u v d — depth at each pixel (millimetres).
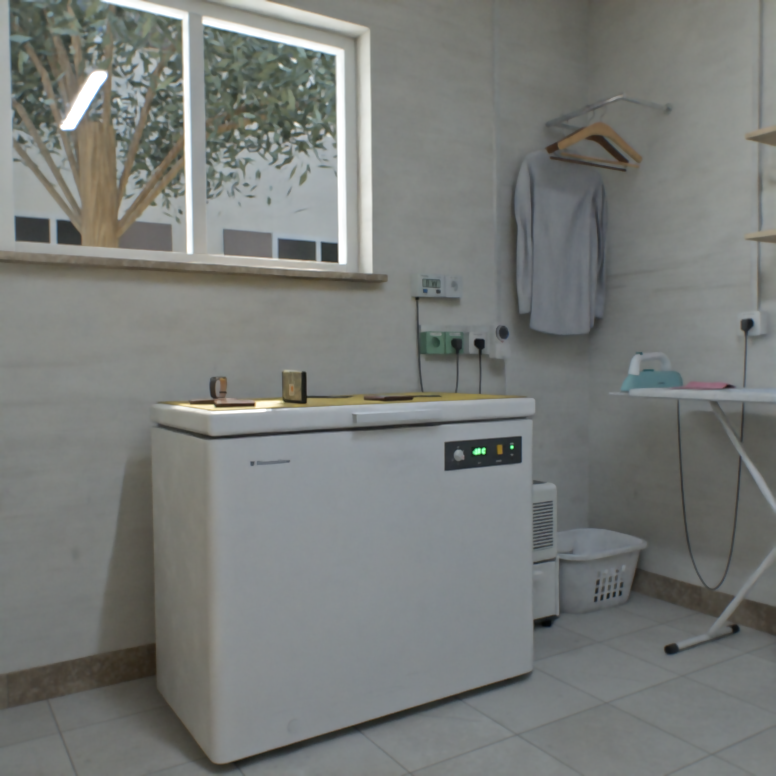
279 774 1758
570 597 2835
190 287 2368
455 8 2883
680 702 2105
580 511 3304
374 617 1953
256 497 1772
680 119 2879
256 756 1840
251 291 2475
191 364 2375
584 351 3293
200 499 1768
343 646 1906
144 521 2310
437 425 2055
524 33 3069
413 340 2817
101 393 2234
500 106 3012
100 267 2213
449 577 2078
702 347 2825
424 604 2035
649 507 3052
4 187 2175
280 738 1820
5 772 1780
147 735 1950
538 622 2664
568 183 3045
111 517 2258
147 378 2304
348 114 2763
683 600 2913
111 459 2254
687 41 2844
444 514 2064
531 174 2918
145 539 2312
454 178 2900
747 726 1964
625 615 2826
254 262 2584
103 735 1953
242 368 2465
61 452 2180
